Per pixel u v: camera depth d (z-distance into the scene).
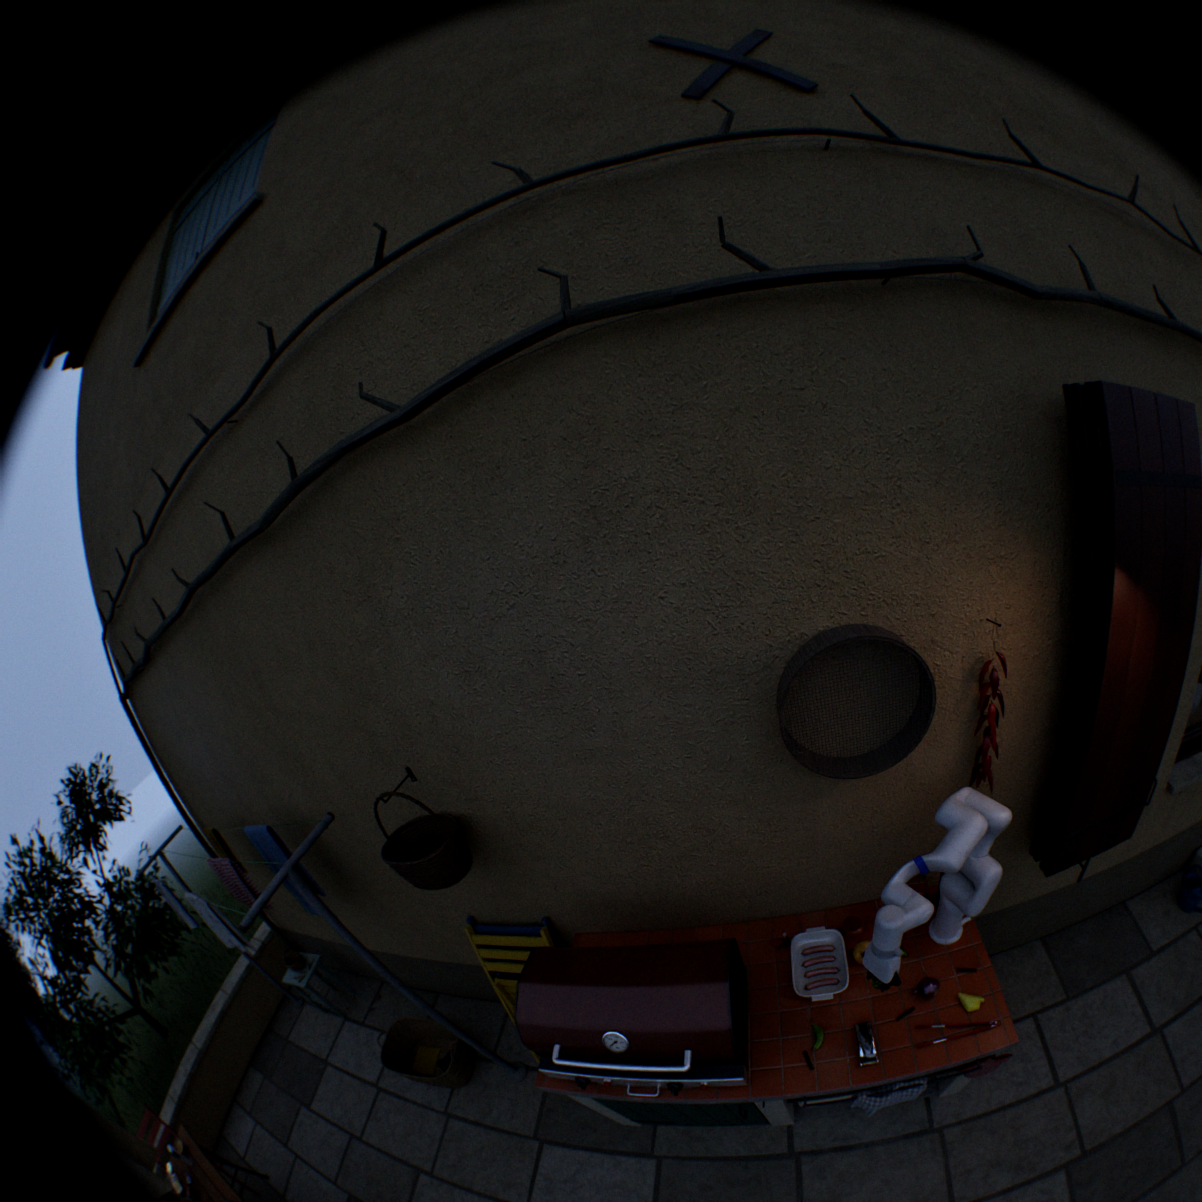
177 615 1.019
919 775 1.247
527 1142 1.421
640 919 1.645
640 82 0.324
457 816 1.446
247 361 0.665
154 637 1.086
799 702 1.155
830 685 1.126
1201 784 1.224
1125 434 0.554
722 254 0.649
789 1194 1.069
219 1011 1.534
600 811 1.376
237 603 1.084
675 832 1.399
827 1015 1.183
